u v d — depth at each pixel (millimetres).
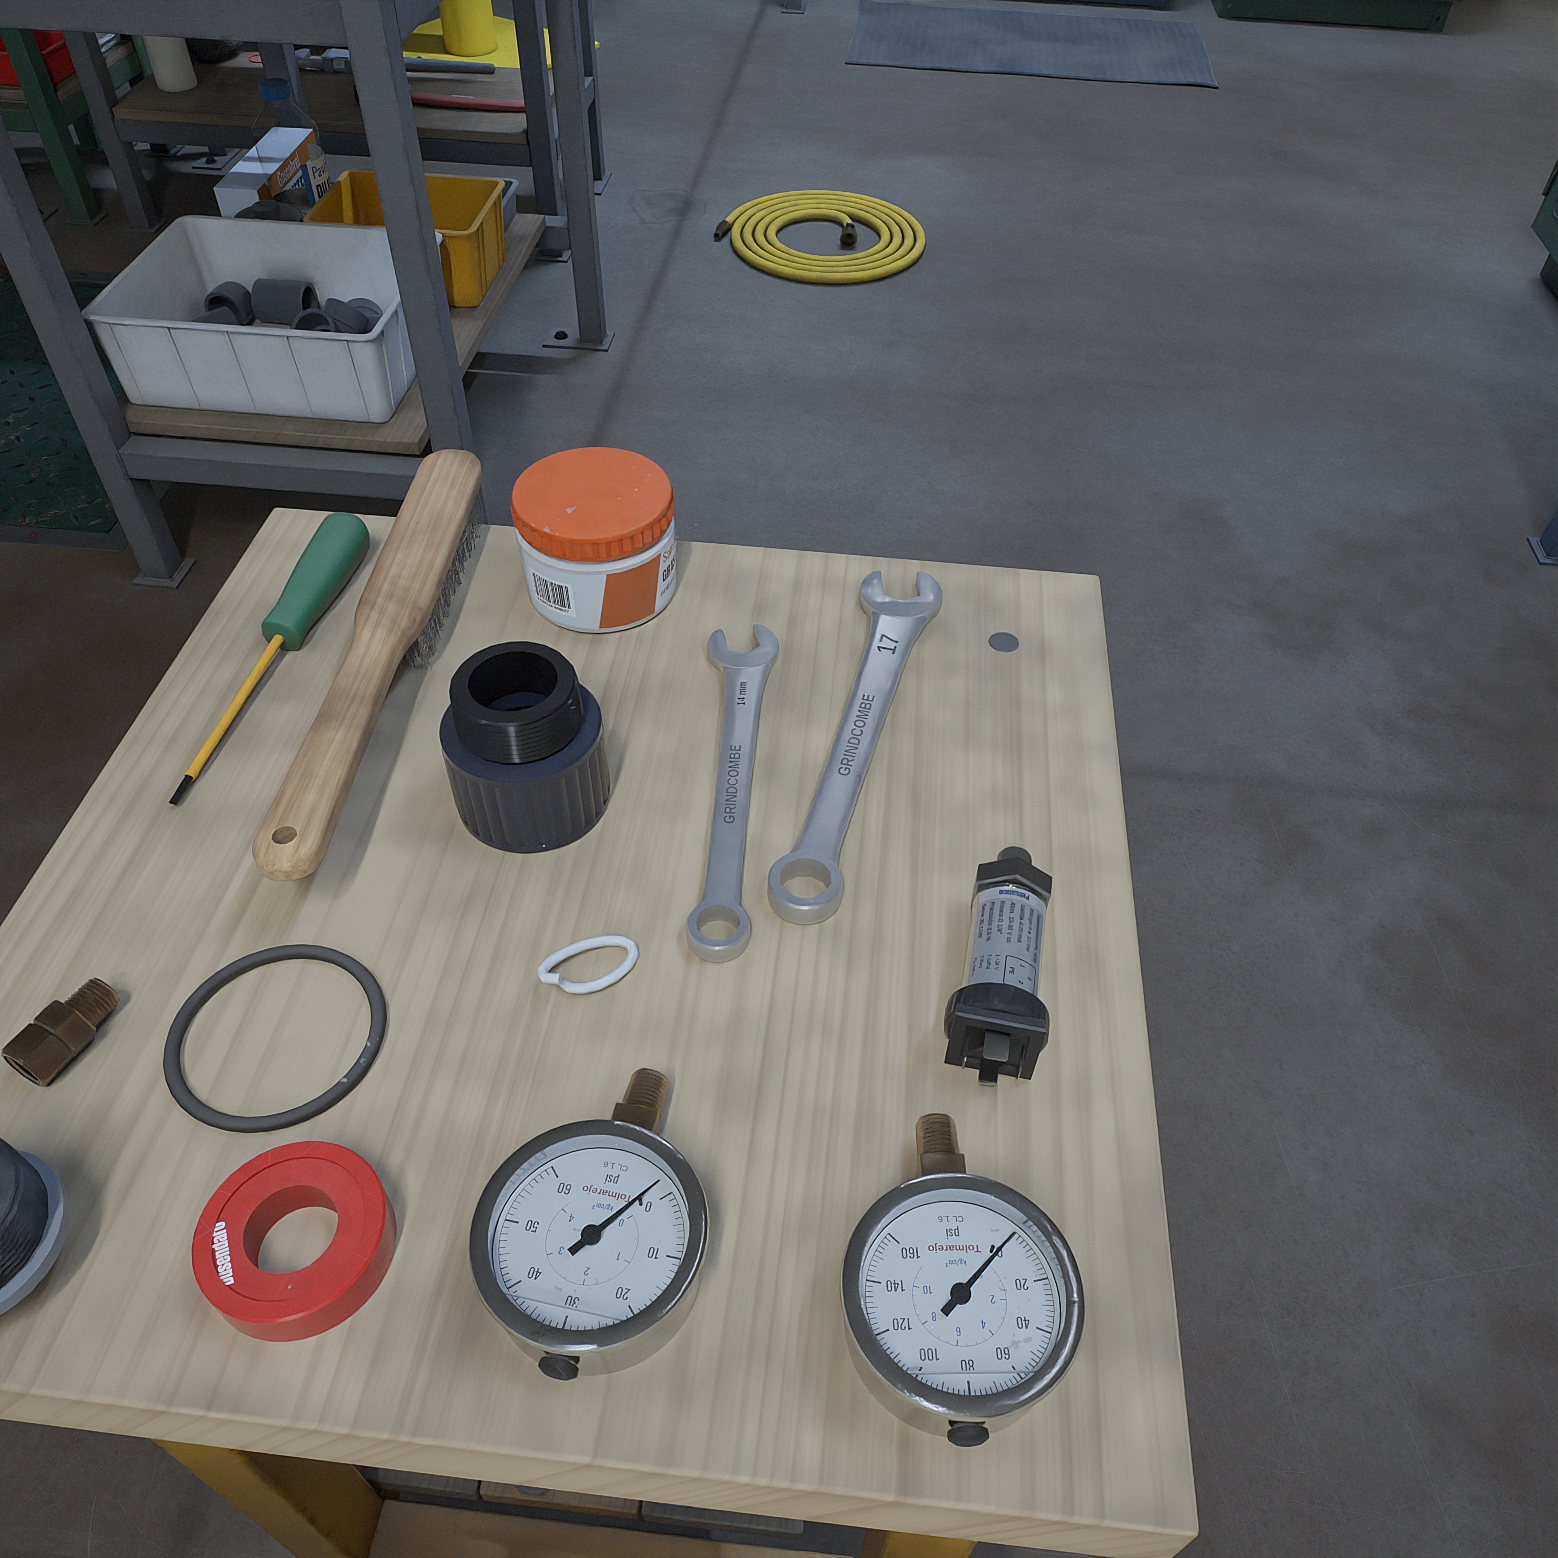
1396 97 2978
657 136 2690
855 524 1749
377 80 1141
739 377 2012
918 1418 340
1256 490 1832
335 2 1128
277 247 1615
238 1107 409
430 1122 407
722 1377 356
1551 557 1728
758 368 2033
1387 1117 1147
